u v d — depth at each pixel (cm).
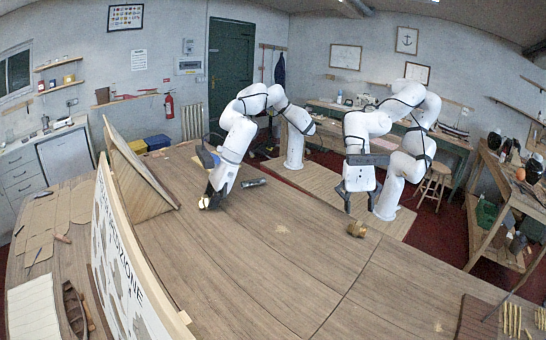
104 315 28.2
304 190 111.6
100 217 28.8
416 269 48.5
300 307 41.0
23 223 41.1
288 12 339.3
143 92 221.8
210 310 38.5
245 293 43.7
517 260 87.1
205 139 291.1
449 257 139.1
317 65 346.2
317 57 340.6
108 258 23.4
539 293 56.9
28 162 99.8
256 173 96.2
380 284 45.6
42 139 106.9
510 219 123.5
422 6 170.4
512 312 23.0
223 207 72.5
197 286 43.7
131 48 187.3
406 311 37.1
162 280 43.2
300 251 56.7
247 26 296.1
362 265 51.8
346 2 214.4
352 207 98.1
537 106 111.7
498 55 139.2
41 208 52.3
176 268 47.3
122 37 172.6
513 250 95.1
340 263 52.8
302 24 335.2
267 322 37.3
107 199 25.5
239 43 299.8
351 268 51.1
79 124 135.0
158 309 12.6
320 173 128.1
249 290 44.5
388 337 32.0
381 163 53.4
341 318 38.0
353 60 298.5
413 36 219.8
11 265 24.0
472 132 203.7
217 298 41.5
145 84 219.8
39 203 54.3
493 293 32.7
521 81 123.3
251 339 33.4
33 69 100.3
